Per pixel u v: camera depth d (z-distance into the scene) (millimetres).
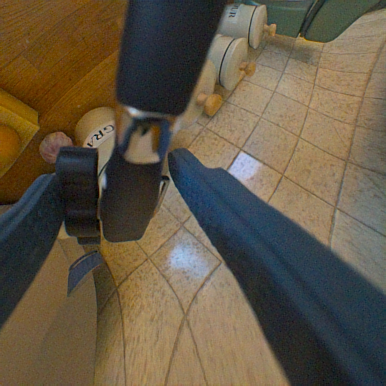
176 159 60
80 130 204
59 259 157
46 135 188
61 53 156
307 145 222
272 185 214
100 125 193
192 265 180
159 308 157
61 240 182
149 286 174
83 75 193
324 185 174
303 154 217
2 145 88
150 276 184
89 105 223
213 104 161
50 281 137
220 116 337
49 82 161
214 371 129
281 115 281
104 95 235
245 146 275
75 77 185
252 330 130
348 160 179
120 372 148
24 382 110
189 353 136
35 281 131
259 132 280
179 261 190
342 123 211
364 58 273
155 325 151
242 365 126
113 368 151
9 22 102
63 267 153
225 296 145
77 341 128
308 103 266
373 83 234
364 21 343
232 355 129
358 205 153
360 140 188
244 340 130
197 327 141
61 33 143
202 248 194
